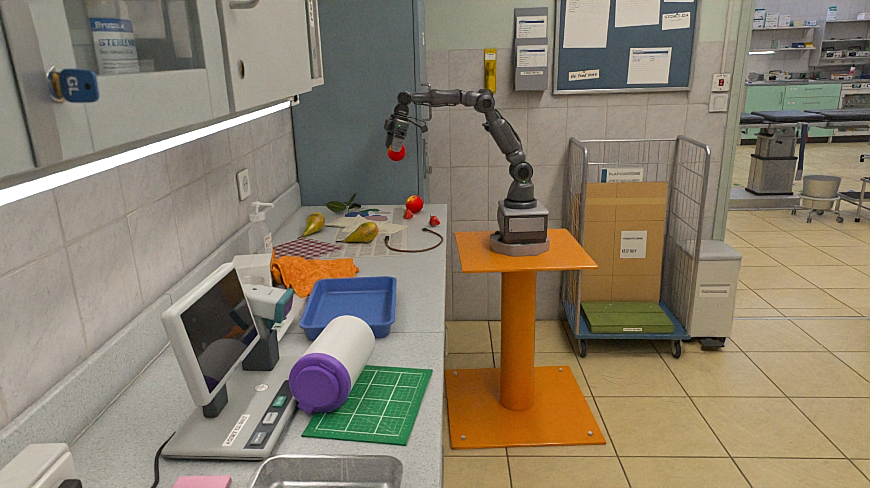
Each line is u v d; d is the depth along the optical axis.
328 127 2.490
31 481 0.768
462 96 2.256
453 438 2.460
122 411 1.097
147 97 0.619
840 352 3.101
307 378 1.037
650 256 3.286
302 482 0.897
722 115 3.160
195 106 0.732
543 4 3.025
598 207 3.240
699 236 2.856
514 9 3.036
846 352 3.100
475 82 3.145
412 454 0.956
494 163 3.268
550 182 3.290
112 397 1.128
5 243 0.903
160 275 1.364
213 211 1.667
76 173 0.603
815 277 4.076
